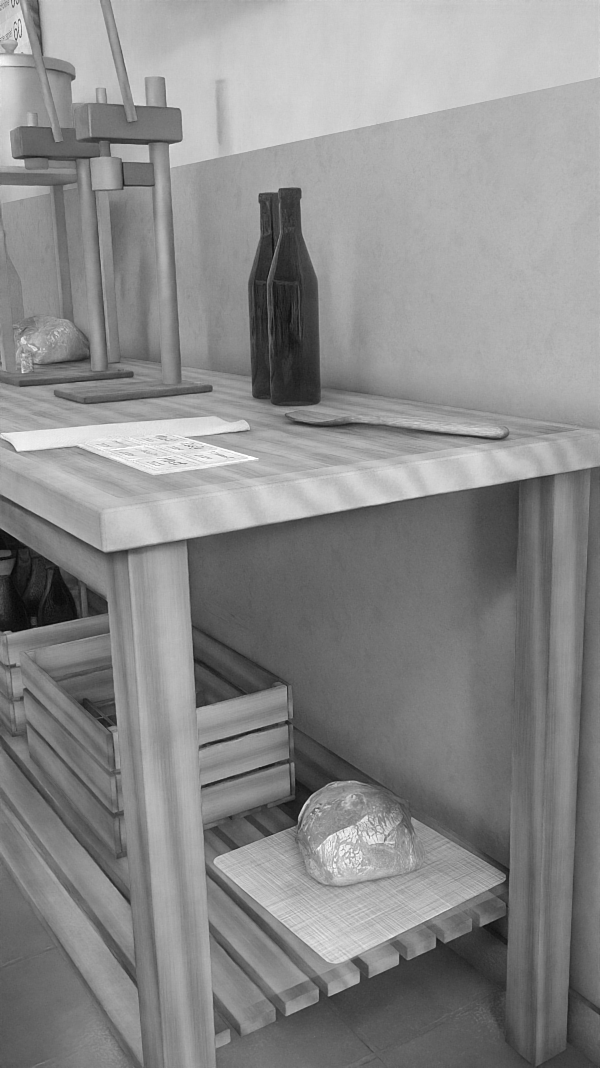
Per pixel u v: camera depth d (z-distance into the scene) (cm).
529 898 135.8
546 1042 140.6
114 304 224.4
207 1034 108.9
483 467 111.1
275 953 130.9
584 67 117.6
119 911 140.4
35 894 144.7
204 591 224.9
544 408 131.1
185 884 103.6
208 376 193.5
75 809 166.2
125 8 213.3
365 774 176.0
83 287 256.9
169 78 201.9
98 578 104.8
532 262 128.9
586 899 138.6
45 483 101.0
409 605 162.1
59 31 244.5
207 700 191.1
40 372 197.5
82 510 92.3
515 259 131.3
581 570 125.6
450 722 157.9
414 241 147.4
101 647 187.7
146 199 218.9
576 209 121.8
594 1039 140.1
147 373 202.2
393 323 154.4
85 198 189.8
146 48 208.1
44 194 269.8
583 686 132.9
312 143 164.8
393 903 140.1
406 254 149.4
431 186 142.6
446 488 108.9
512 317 133.4
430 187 142.8
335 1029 148.5
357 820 144.5
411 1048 144.6
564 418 128.5
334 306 166.7
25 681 179.7
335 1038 146.8
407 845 144.2
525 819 134.0
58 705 165.2
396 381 156.0
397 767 172.0
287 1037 147.3
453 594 152.4
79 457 113.7
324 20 157.1
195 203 200.9
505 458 112.6
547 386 130.1
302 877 146.6
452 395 145.7
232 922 137.3
